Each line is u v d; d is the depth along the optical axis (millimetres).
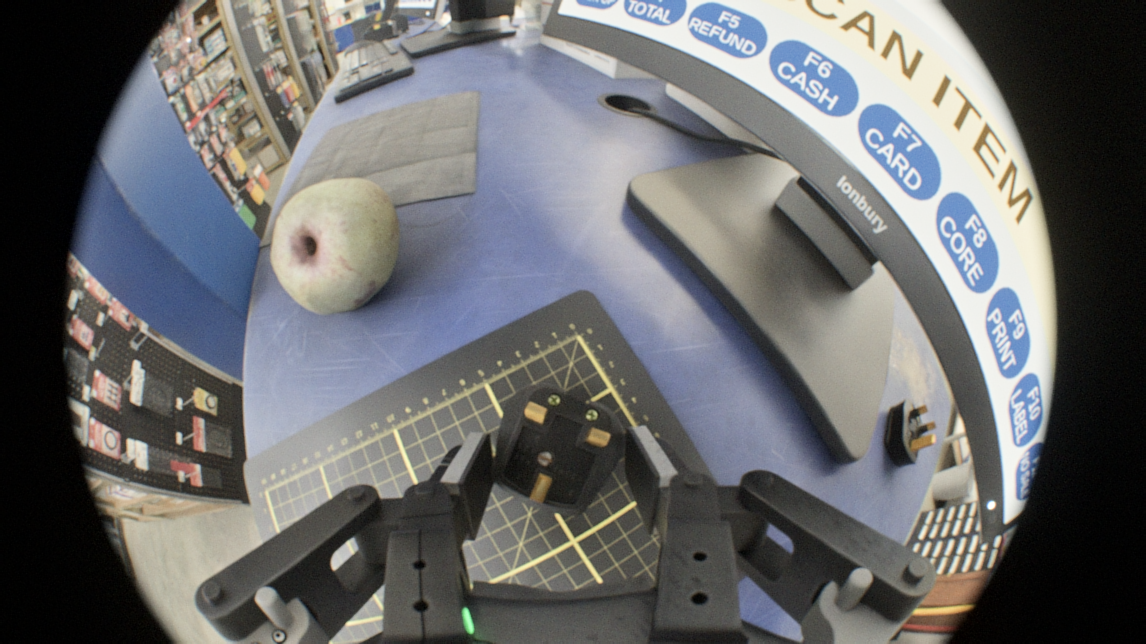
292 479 104
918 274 66
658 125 263
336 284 111
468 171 206
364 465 114
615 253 178
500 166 212
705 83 114
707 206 183
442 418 128
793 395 144
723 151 254
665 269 176
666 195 184
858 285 157
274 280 158
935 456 115
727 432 134
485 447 100
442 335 149
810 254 176
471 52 381
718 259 162
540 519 112
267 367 131
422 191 195
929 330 65
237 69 823
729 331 160
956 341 52
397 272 165
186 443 486
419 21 679
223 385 878
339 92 287
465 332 150
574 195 200
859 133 67
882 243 78
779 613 86
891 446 120
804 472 123
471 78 309
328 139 243
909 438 110
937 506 747
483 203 192
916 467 114
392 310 153
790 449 130
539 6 475
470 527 74
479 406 132
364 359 140
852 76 56
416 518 54
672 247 177
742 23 80
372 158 218
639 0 108
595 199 199
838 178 85
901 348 165
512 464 105
